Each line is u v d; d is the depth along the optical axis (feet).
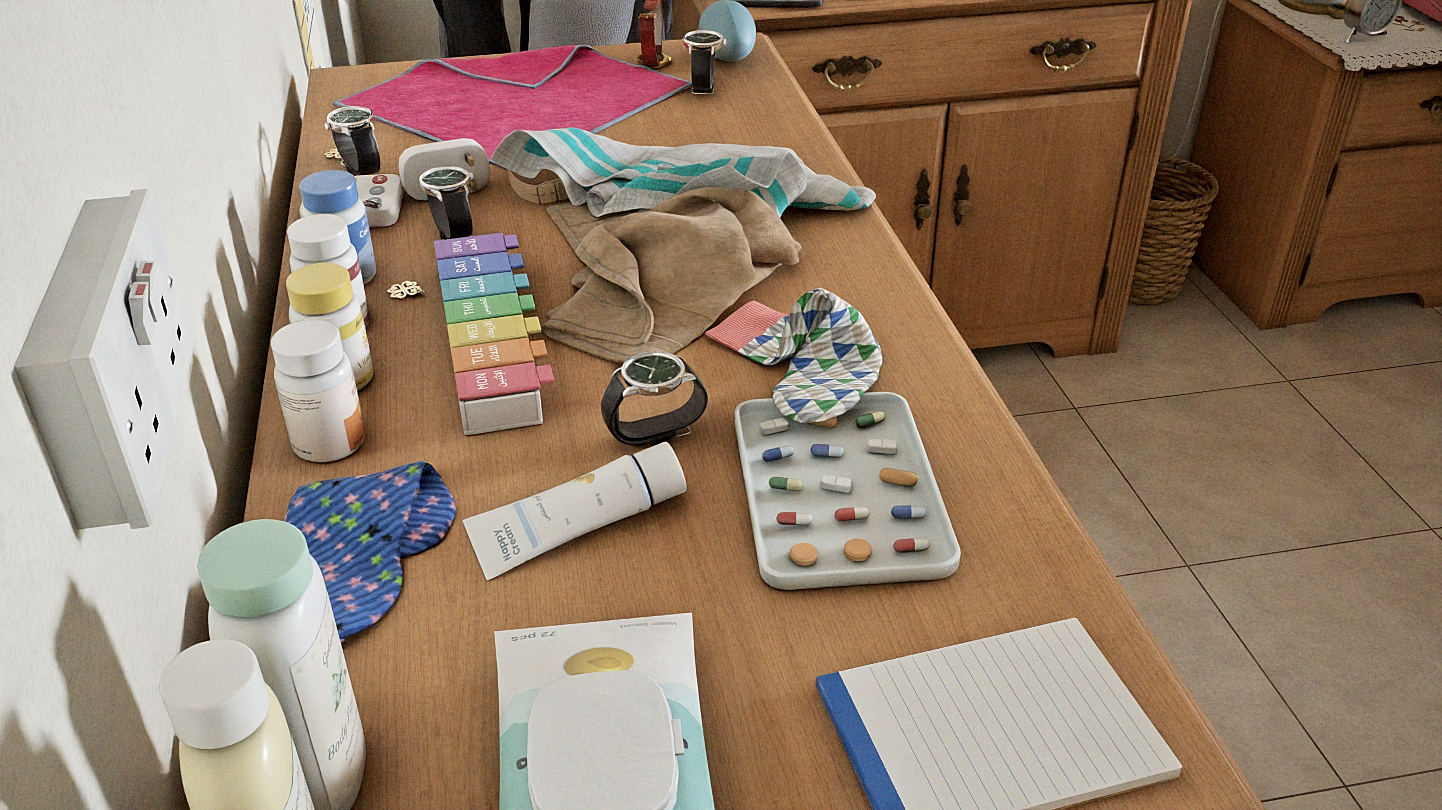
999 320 7.941
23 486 1.632
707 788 1.951
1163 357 8.234
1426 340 8.363
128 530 2.035
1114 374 8.087
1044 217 7.560
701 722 2.066
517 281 3.109
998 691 2.155
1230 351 8.282
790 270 3.331
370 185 3.622
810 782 2.041
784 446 2.678
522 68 4.403
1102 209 7.606
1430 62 7.388
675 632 2.199
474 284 3.097
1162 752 2.051
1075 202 7.540
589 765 1.891
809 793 2.024
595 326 3.082
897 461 2.676
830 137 4.022
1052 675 2.182
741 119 4.097
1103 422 7.686
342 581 2.396
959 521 2.538
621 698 1.993
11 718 1.510
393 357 3.023
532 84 4.302
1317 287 8.380
